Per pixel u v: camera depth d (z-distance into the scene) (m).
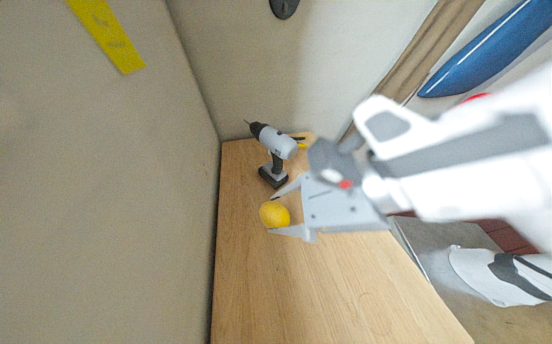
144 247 0.157
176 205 0.231
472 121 0.075
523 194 0.065
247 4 0.337
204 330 0.257
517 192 0.066
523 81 0.073
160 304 0.166
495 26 0.436
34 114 0.090
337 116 0.691
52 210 0.091
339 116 0.693
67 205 0.099
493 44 0.452
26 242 0.079
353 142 0.094
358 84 0.568
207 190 0.391
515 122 0.056
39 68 0.095
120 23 0.173
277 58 0.441
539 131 0.054
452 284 0.432
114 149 0.140
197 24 0.349
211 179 0.444
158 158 0.204
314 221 0.154
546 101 0.061
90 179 0.115
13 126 0.062
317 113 0.652
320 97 0.585
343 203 0.134
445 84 0.561
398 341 0.241
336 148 0.108
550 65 0.068
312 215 0.157
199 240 0.294
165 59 0.271
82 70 0.122
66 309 0.090
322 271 0.310
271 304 0.275
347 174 0.094
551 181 0.059
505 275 0.364
